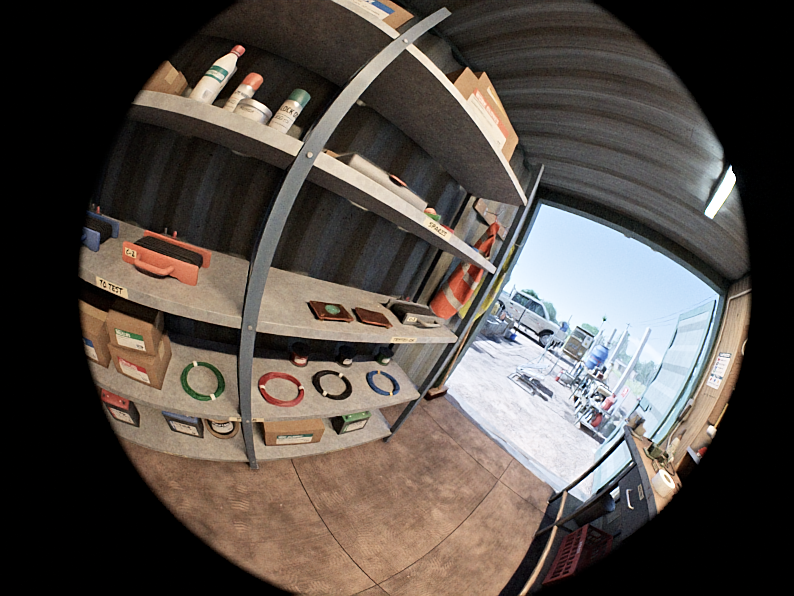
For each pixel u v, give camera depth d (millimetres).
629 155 585
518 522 570
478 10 273
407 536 459
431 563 290
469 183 976
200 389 357
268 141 241
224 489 269
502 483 961
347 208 804
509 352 4843
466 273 1298
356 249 897
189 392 304
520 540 405
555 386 3666
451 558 325
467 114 460
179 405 245
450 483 908
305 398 647
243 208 516
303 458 719
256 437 592
